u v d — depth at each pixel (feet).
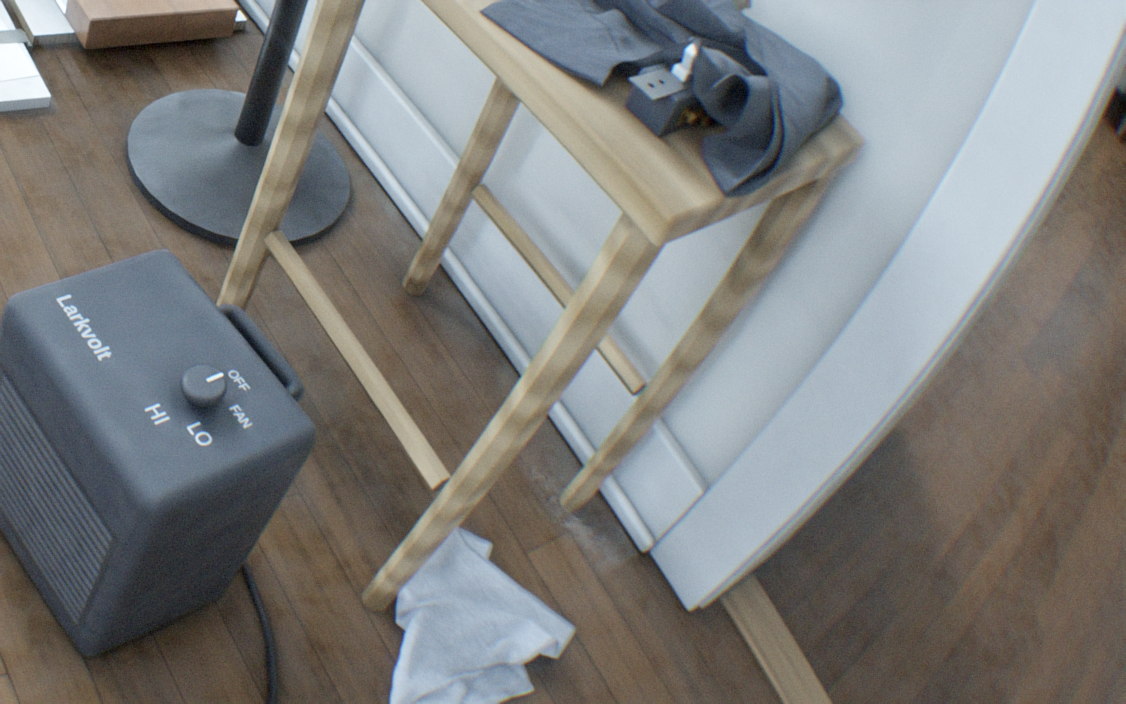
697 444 2.574
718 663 2.310
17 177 3.635
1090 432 3.037
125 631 2.229
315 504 2.744
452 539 2.647
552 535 2.708
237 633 2.391
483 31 1.953
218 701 2.226
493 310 3.363
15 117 3.887
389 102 3.876
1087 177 5.407
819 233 2.187
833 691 2.155
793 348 2.258
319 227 3.606
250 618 2.431
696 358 2.337
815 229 2.200
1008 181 1.562
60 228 3.473
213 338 2.176
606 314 1.754
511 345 3.254
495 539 2.688
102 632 2.168
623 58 1.853
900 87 1.924
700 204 1.603
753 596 2.492
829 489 2.157
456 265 3.522
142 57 4.315
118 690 2.225
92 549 2.064
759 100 1.653
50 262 3.345
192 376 2.020
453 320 3.390
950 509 2.743
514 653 2.322
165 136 3.830
